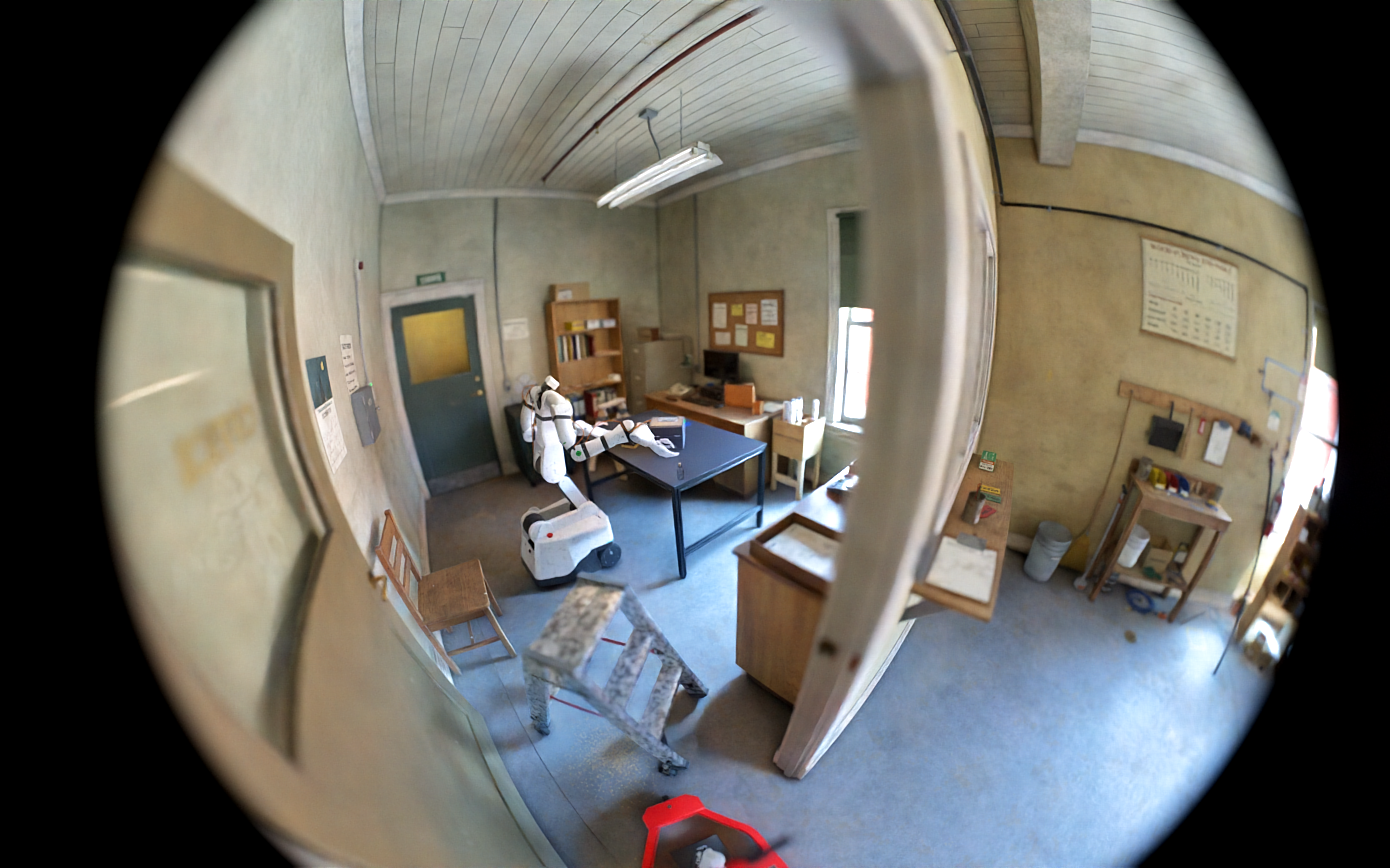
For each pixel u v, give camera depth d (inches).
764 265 127.52
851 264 101.26
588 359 147.13
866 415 19.09
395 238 85.23
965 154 18.39
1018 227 62.08
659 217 164.51
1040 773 19.08
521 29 30.27
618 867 18.55
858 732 41.31
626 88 59.38
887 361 17.43
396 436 92.12
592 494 118.47
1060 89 21.61
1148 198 28.66
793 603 41.47
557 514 87.41
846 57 10.73
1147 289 37.94
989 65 32.22
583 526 82.82
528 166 94.65
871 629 21.38
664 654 48.21
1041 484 71.91
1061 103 24.89
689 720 46.95
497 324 125.16
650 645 44.16
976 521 43.00
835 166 94.97
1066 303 58.17
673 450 95.11
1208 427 27.18
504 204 112.48
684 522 110.23
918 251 14.21
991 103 45.07
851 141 85.95
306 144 14.78
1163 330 36.56
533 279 131.29
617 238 153.65
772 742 41.97
